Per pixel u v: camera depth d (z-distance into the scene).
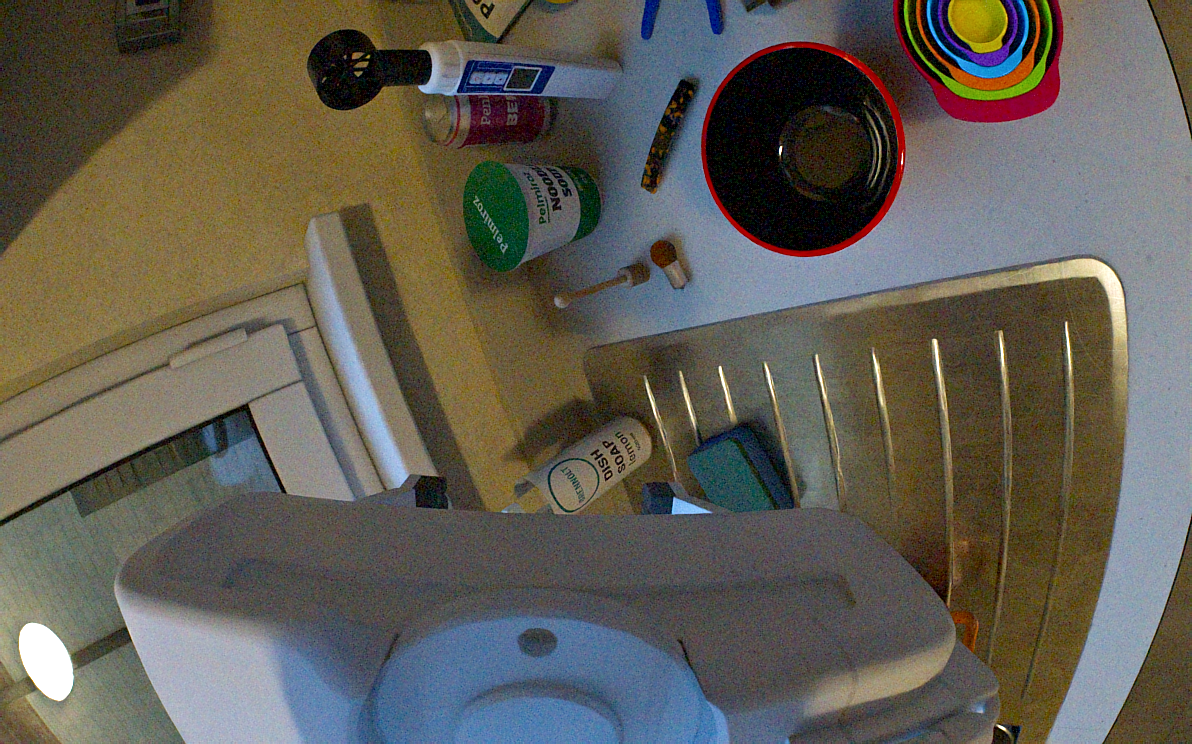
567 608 0.067
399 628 0.074
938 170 0.226
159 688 0.055
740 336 0.376
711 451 0.401
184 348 0.350
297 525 0.104
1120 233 0.153
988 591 0.273
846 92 0.226
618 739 0.068
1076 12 0.122
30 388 0.237
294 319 0.428
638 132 0.372
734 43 0.283
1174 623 0.532
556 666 0.067
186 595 0.057
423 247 0.477
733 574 0.099
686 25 0.301
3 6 0.139
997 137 0.192
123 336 0.289
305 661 0.055
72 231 0.240
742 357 0.382
